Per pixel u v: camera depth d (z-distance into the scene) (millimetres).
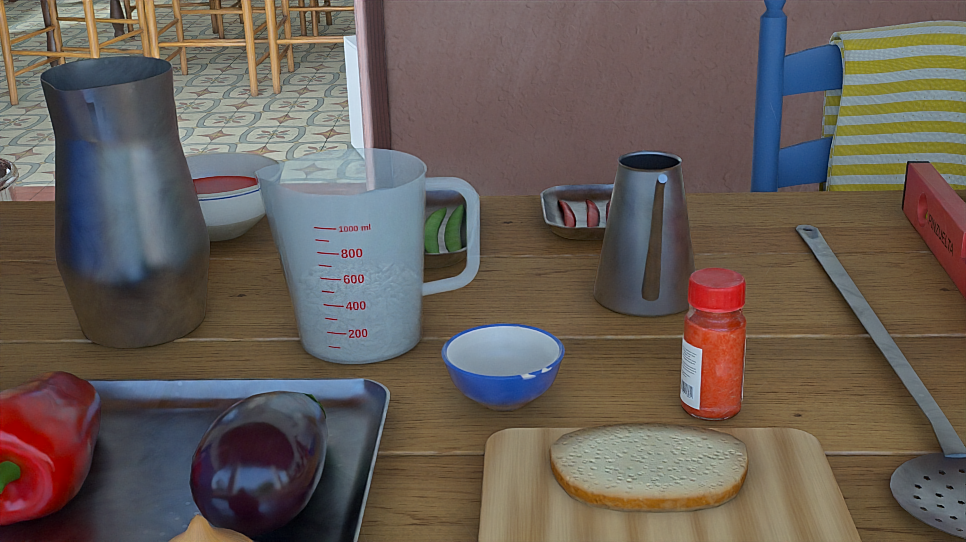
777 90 1511
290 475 712
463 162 3133
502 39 3006
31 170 3945
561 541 706
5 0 6853
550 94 3054
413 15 2992
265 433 717
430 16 2991
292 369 960
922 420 862
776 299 1057
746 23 2966
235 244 1216
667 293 1023
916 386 879
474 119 3088
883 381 916
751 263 1132
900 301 1046
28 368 975
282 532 749
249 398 763
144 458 834
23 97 4825
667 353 968
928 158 1514
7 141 4260
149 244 961
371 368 958
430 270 1138
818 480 758
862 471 804
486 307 1058
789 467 772
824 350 966
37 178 3866
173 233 972
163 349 1000
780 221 1233
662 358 960
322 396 896
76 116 918
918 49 1465
